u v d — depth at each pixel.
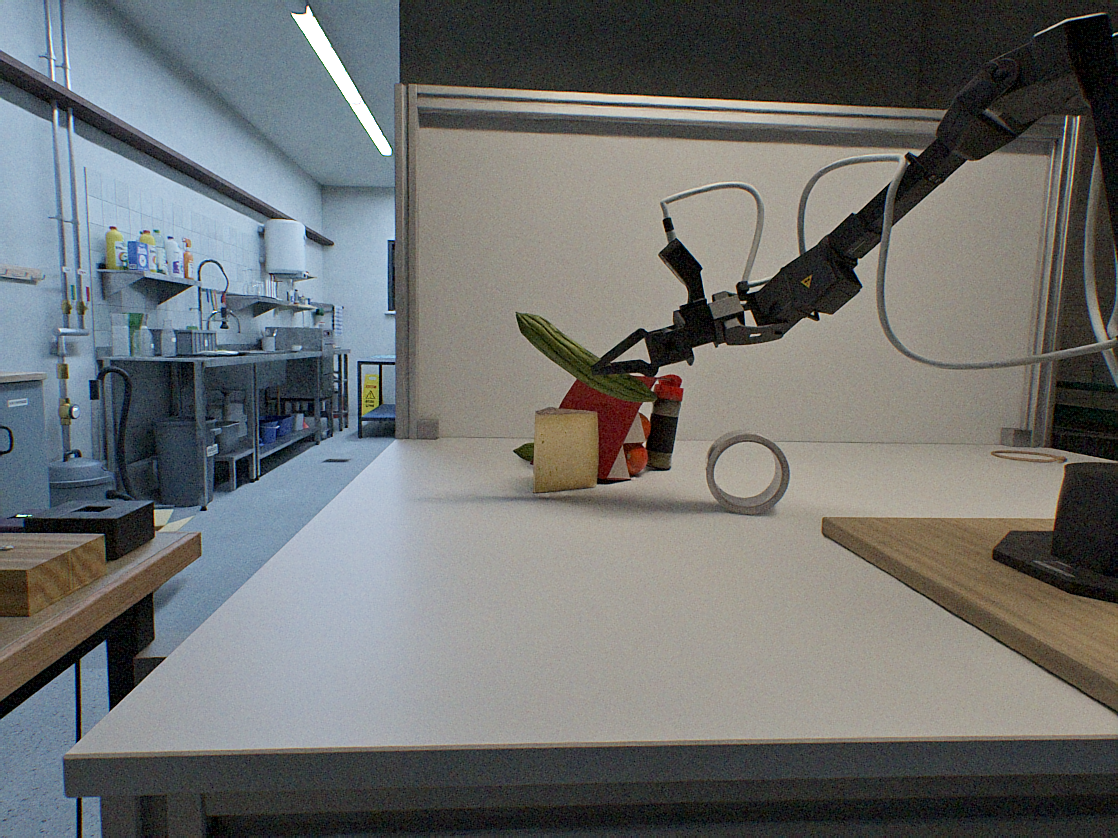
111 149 4.242
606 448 1.006
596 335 1.410
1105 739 0.371
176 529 2.874
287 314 7.716
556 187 1.371
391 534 0.711
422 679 0.412
